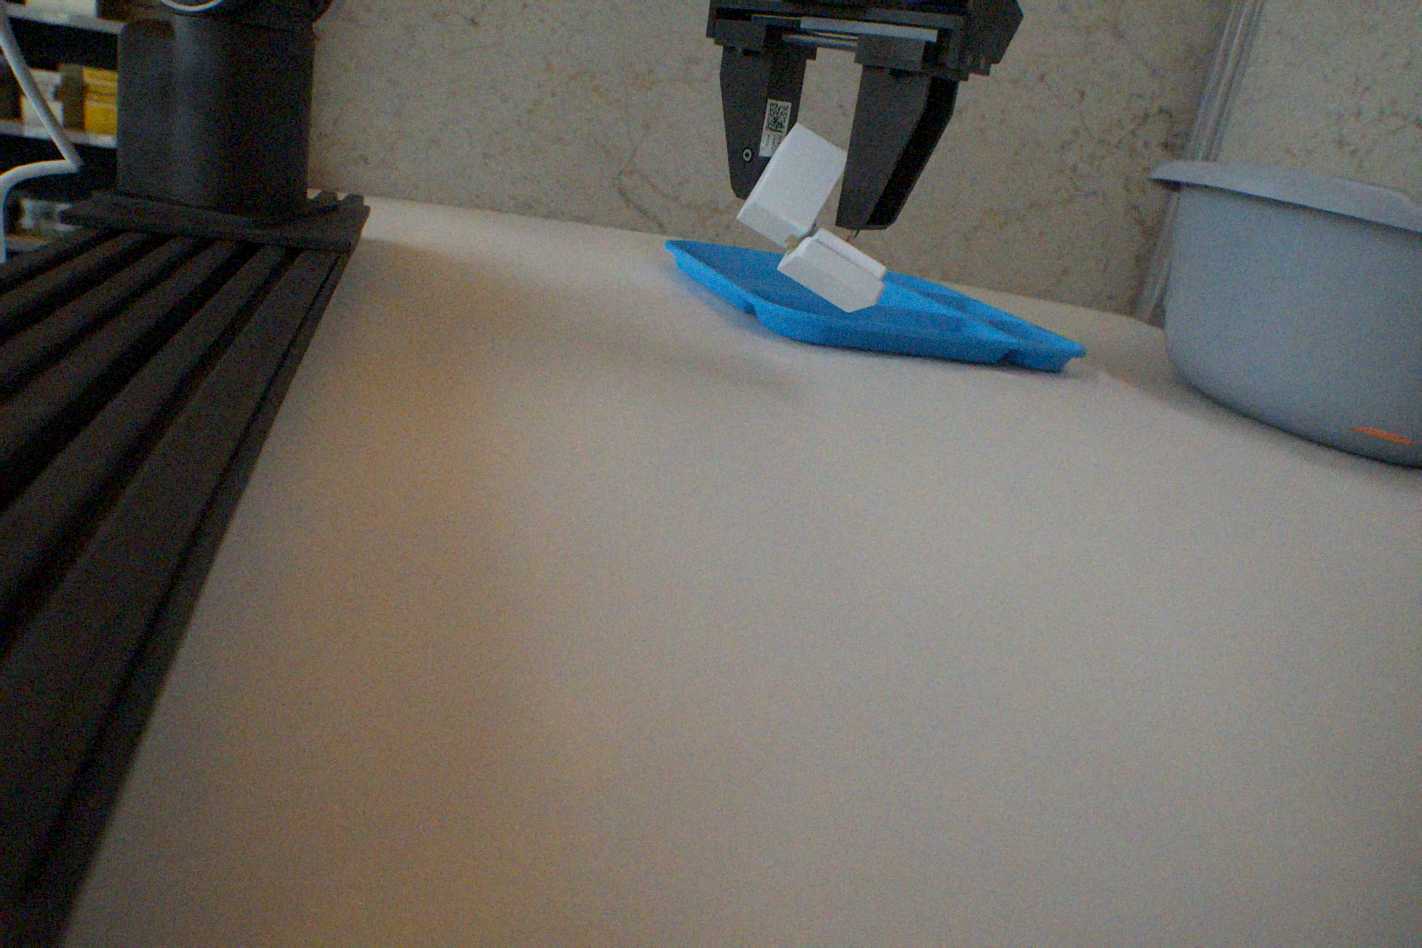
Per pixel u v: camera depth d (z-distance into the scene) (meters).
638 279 0.638
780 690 0.197
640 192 0.876
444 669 0.180
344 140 0.774
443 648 0.187
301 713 0.158
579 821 0.148
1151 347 0.882
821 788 0.169
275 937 0.114
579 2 0.785
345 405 0.304
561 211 0.861
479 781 0.152
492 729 0.166
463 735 0.163
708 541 0.261
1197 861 0.165
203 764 0.140
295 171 0.417
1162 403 0.608
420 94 0.778
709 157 0.882
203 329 0.258
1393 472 0.565
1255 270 0.574
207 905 0.116
